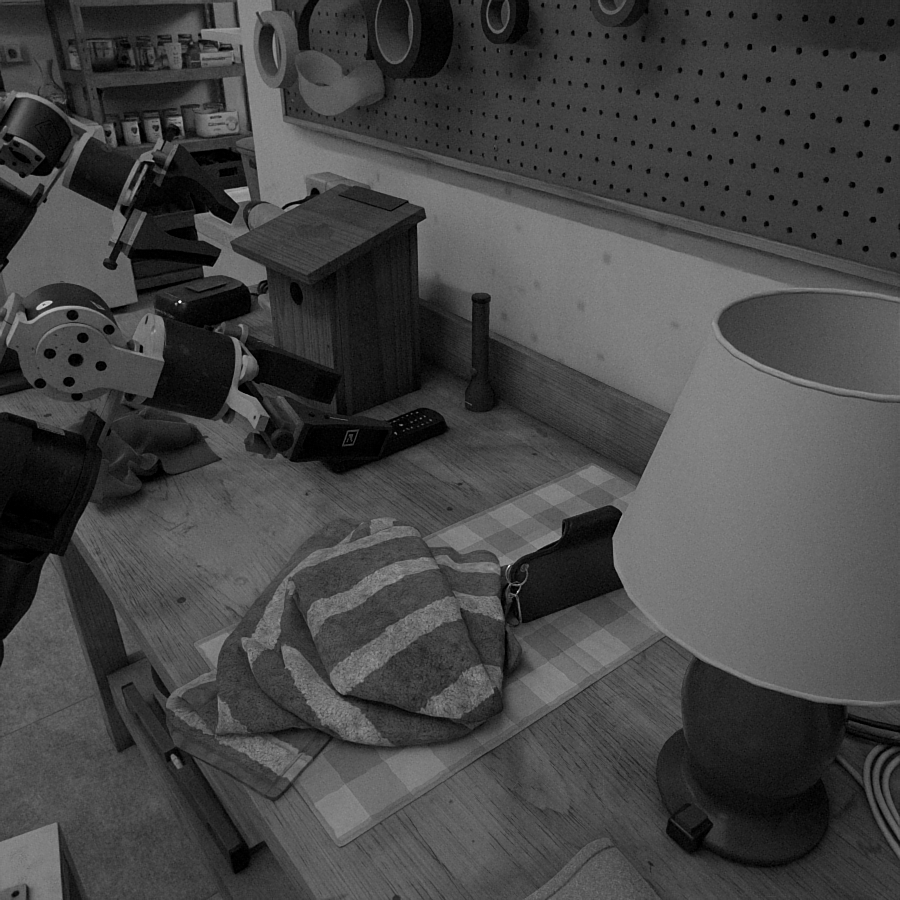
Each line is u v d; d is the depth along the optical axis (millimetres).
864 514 402
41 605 2184
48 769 1739
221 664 713
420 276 1330
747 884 575
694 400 465
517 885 575
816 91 720
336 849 598
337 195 1181
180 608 822
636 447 1021
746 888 572
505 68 1005
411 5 981
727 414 435
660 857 592
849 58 690
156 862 1558
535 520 949
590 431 1079
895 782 646
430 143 1166
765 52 745
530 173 1028
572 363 1110
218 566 878
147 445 1052
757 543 428
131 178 808
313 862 590
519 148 1029
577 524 771
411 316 1177
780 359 550
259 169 1661
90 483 486
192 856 1569
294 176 1556
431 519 953
